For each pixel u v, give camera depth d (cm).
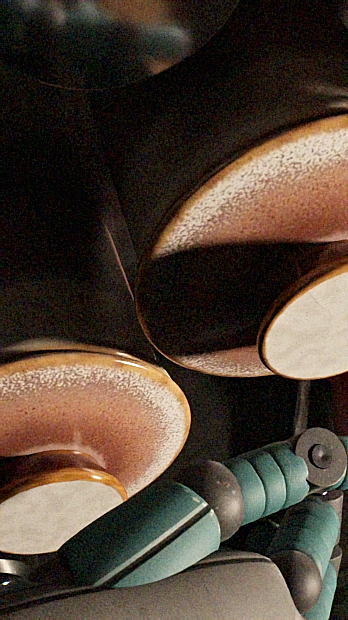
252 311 26.6
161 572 17.8
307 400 50.9
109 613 16.8
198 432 50.4
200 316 26.8
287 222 24.4
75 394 28.3
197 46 22.4
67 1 20.3
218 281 25.6
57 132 31.8
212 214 23.9
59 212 32.8
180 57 22.5
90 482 28.5
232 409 49.6
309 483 20.7
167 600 17.3
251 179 23.3
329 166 23.6
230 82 25.1
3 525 29.1
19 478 28.0
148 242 24.5
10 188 32.7
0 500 27.9
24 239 31.1
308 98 24.2
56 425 28.8
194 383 46.5
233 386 47.8
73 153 32.7
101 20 21.0
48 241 31.4
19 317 28.7
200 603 17.5
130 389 29.2
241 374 30.4
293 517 21.4
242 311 26.6
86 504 29.6
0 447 28.7
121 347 29.1
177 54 22.4
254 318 26.9
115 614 16.8
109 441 30.3
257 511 20.1
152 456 32.7
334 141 23.1
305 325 25.1
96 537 18.1
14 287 29.5
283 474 20.4
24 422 28.3
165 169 25.4
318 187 23.9
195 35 22.1
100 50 21.7
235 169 23.0
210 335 27.7
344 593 90.0
